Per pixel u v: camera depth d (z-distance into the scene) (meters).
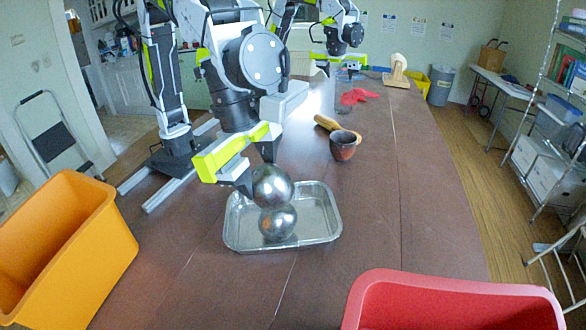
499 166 1.779
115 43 2.619
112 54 2.483
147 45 0.366
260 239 0.420
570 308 0.532
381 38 2.994
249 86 0.214
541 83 1.565
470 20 2.385
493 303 0.179
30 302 0.143
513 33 1.979
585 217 0.768
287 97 0.232
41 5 0.835
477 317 0.200
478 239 0.388
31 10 0.773
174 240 0.409
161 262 0.366
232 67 0.202
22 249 0.246
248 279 0.353
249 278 0.354
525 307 0.168
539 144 1.370
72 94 1.368
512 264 0.994
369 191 0.522
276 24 0.740
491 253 1.086
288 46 3.471
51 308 0.175
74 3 1.800
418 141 0.703
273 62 0.219
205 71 0.240
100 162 1.769
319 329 0.285
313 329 0.285
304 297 0.328
